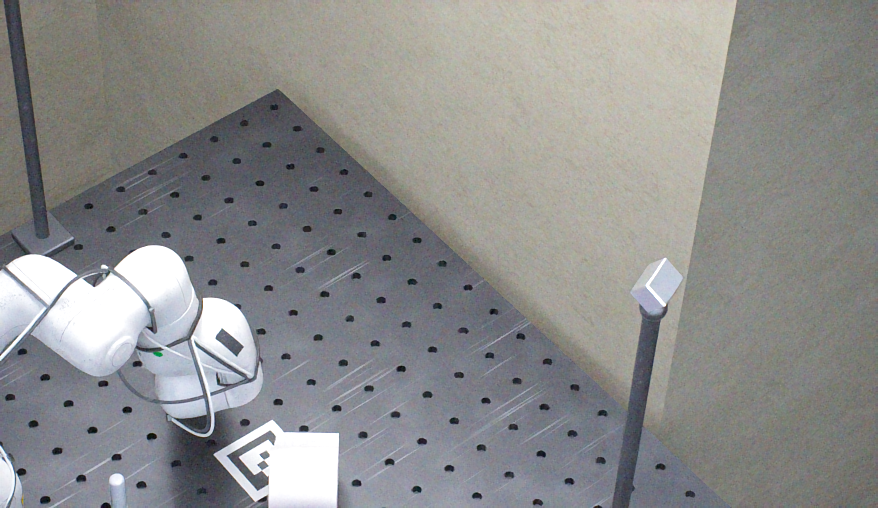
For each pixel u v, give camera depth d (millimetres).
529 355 2952
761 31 2452
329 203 3114
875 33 2628
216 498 2789
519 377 2928
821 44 2559
